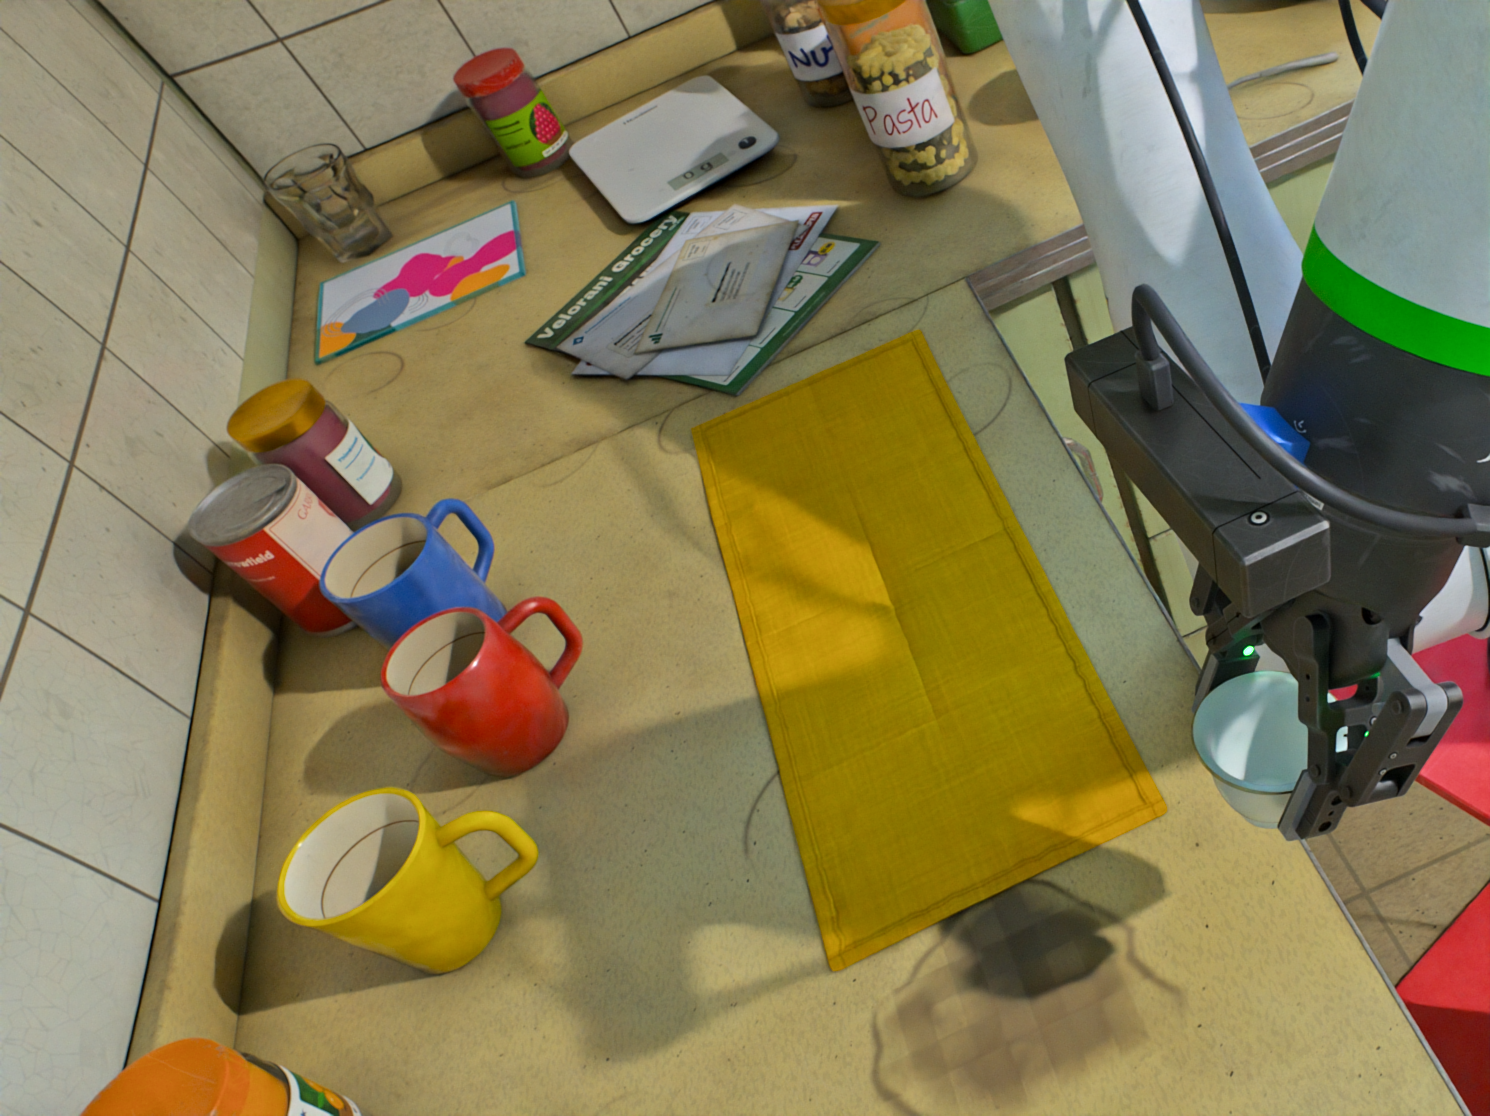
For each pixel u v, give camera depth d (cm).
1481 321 37.5
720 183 125.6
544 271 123.9
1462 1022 146.1
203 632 92.4
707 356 106.6
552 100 140.8
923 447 92.4
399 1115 69.4
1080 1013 62.6
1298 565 38.0
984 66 126.1
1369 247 38.3
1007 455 89.8
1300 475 36.8
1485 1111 139.7
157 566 91.1
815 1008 66.7
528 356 114.9
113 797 77.3
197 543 96.8
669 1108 65.4
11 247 95.2
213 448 105.1
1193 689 73.0
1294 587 38.6
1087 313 112.3
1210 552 39.1
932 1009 64.8
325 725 90.9
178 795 83.3
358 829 72.9
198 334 111.6
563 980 72.0
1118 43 64.8
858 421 96.4
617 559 93.9
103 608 84.1
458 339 120.1
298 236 142.1
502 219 132.2
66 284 98.3
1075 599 79.6
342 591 87.1
